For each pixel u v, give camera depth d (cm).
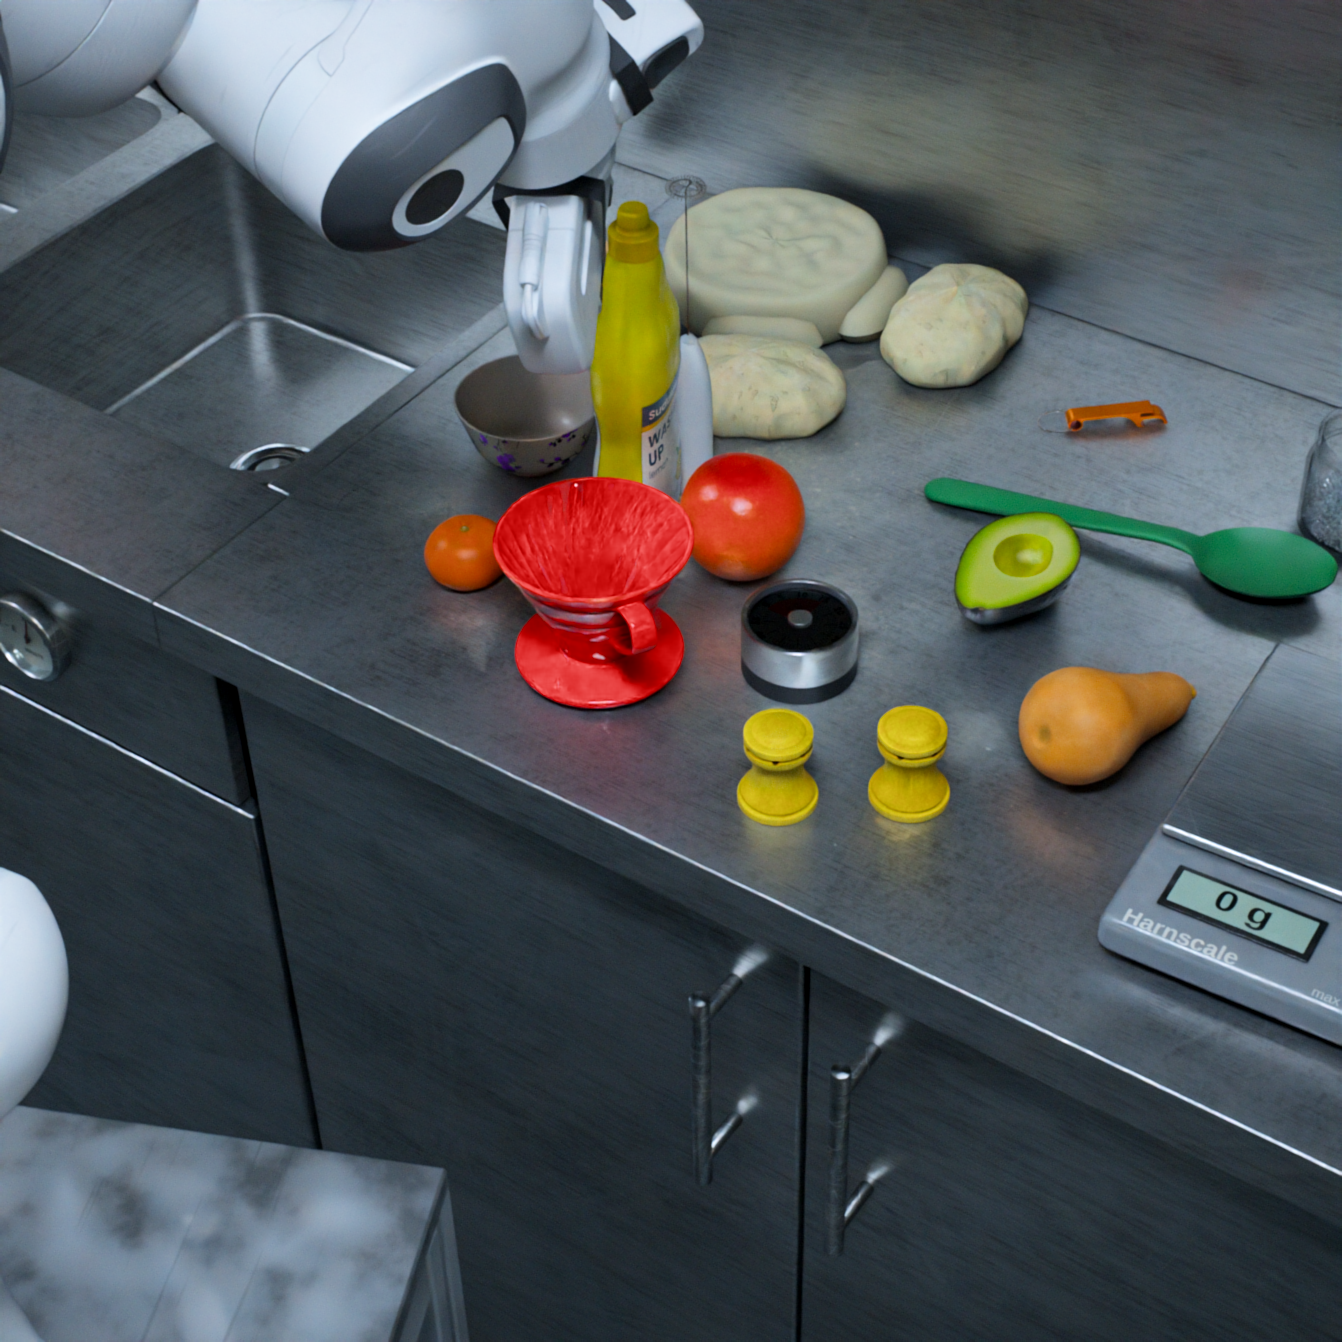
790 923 133.7
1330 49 152.1
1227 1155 123.5
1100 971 129.4
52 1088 212.6
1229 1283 132.8
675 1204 162.2
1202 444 163.9
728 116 183.1
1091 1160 133.6
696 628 150.5
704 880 136.0
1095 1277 139.6
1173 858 131.3
